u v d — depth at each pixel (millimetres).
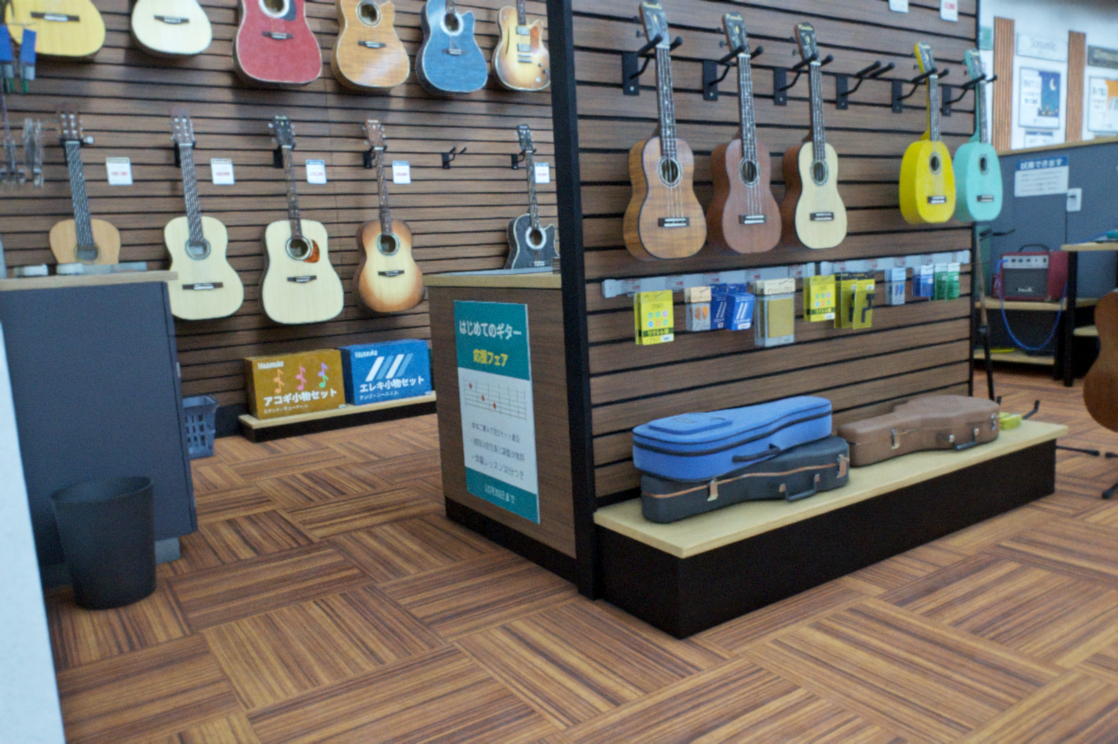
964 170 2586
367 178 4624
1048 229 4990
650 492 1947
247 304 4338
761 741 1475
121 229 3999
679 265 2147
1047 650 1735
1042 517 2516
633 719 1565
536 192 5239
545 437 2211
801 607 1997
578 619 1996
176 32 3854
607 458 2078
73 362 2349
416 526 2744
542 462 2240
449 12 4585
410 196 4771
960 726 1488
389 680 1757
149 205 4044
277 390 4228
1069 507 2591
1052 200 4951
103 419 2403
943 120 2703
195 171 4142
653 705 1608
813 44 2196
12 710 643
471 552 2480
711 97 2149
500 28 4813
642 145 1899
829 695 1610
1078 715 1502
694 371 2210
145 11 3782
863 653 1763
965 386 2917
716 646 1828
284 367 4235
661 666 1754
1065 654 1715
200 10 3906
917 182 2445
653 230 1914
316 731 1581
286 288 4230
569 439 2090
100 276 2365
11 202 3740
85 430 2381
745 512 2006
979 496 2482
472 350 2482
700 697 1628
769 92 2264
